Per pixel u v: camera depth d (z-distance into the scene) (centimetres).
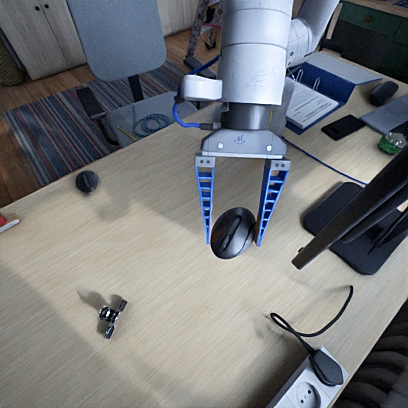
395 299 49.6
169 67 256.1
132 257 55.4
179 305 49.3
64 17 222.3
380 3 150.3
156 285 51.6
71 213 62.5
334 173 69.8
